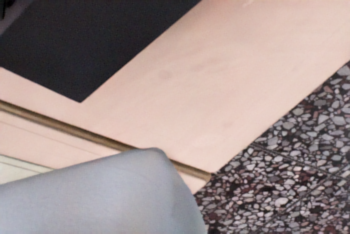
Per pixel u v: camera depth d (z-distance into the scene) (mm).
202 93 358
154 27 288
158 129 375
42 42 290
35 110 362
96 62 300
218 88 356
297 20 327
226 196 1844
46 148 382
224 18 324
